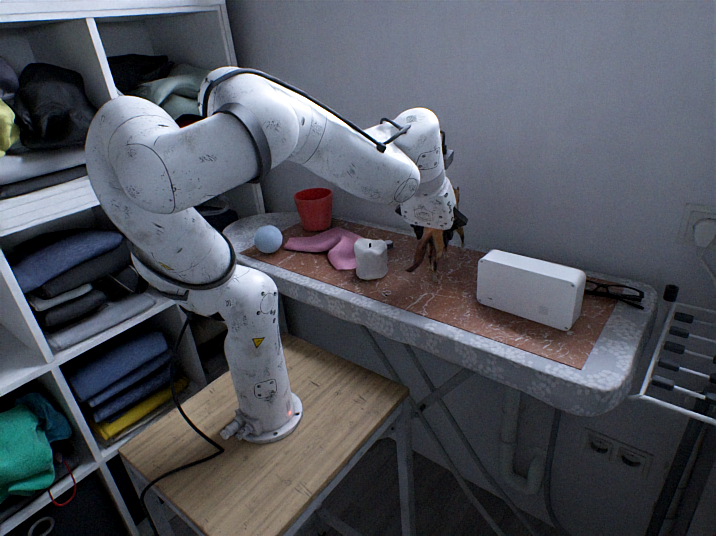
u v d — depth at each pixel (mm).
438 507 1509
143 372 1373
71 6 1005
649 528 1063
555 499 1371
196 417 898
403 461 994
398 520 1483
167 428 880
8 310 1166
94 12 1041
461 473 1593
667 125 828
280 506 717
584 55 862
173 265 611
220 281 651
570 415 1214
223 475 776
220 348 1633
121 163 456
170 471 785
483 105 1017
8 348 1217
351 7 1118
